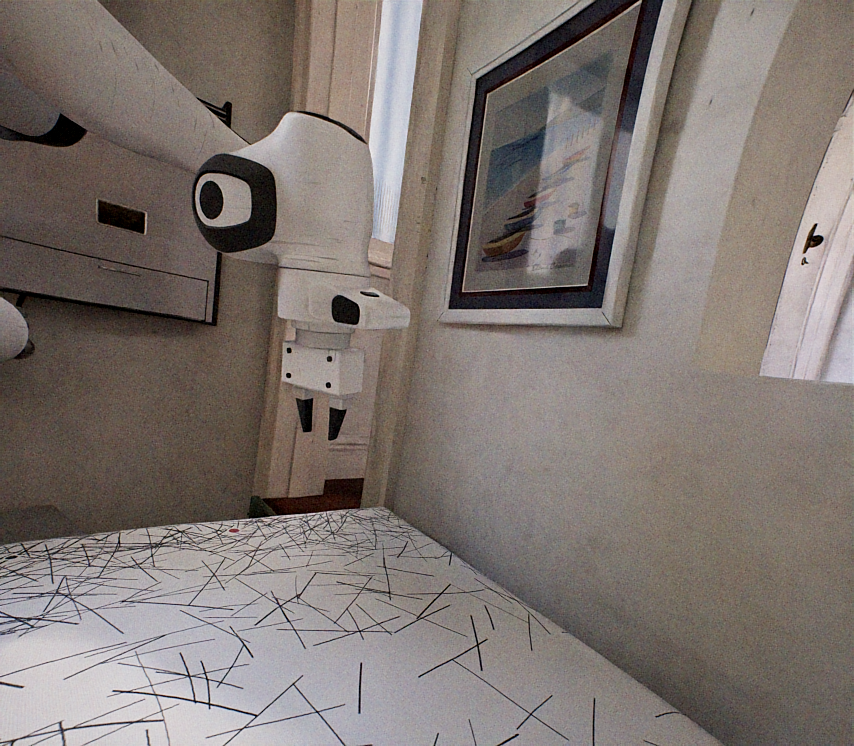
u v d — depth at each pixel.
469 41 0.850
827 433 0.425
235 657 0.419
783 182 0.543
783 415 0.449
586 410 0.611
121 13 1.338
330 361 0.470
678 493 0.516
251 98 1.507
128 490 1.483
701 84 0.531
